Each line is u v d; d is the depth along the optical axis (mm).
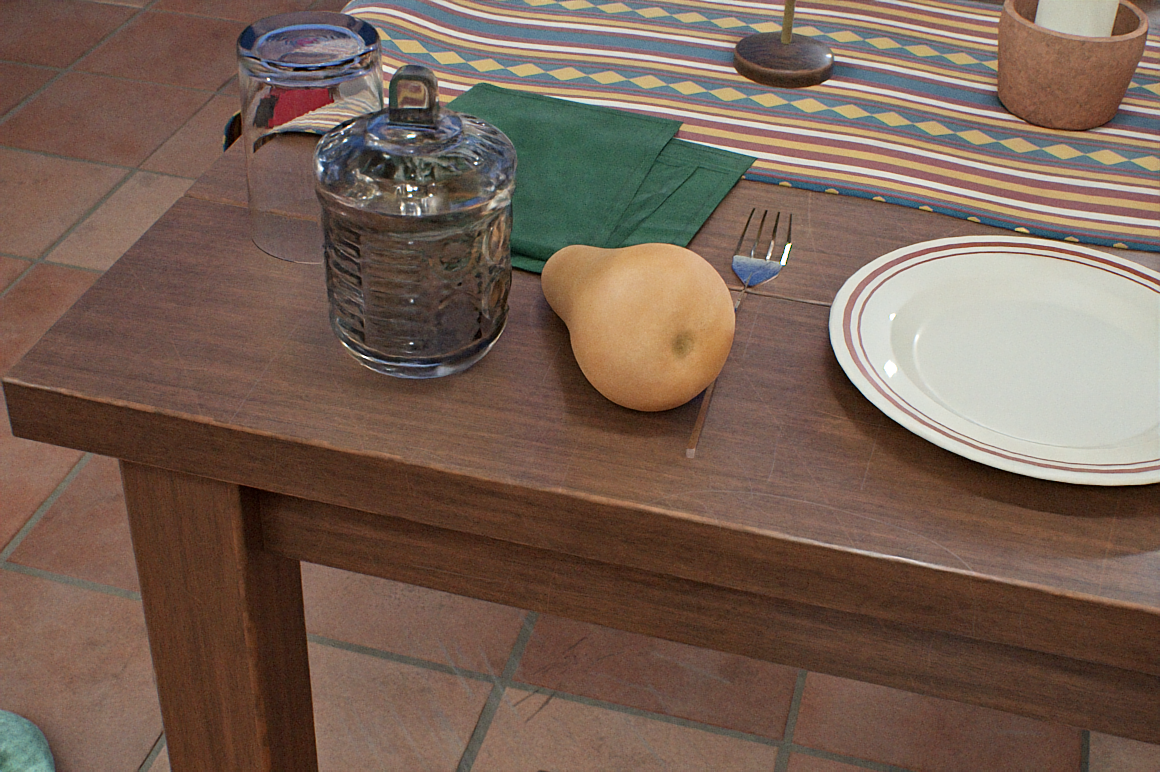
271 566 772
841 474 637
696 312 631
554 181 818
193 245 764
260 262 753
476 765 1479
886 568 600
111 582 1662
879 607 612
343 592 1662
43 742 1451
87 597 1641
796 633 695
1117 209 822
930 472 640
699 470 636
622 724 1526
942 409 653
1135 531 614
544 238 769
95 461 1823
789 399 677
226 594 753
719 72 943
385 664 1580
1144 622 582
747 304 737
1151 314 719
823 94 923
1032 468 615
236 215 788
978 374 688
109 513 1751
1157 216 817
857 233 794
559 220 786
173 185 2357
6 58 2701
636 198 809
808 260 771
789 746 1513
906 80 943
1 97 2579
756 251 777
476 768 1476
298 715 851
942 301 730
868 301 714
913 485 633
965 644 673
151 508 734
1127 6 897
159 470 718
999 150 873
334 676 1564
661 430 657
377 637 1610
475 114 873
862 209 815
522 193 807
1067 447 639
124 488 732
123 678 1551
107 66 2686
